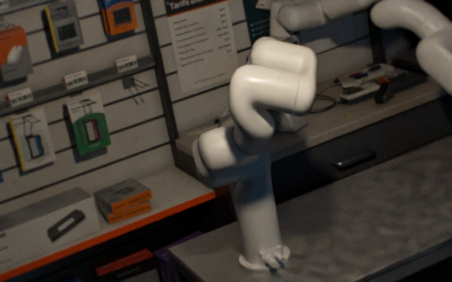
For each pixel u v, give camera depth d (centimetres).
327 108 277.9
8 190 263.6
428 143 284.1
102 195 259.9
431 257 214.5
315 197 248.6
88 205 250.1
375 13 247.2
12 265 242.4
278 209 245.9
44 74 260.5
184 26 277.3
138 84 274.9
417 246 214.1
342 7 258.6
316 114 277.8
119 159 277.7
